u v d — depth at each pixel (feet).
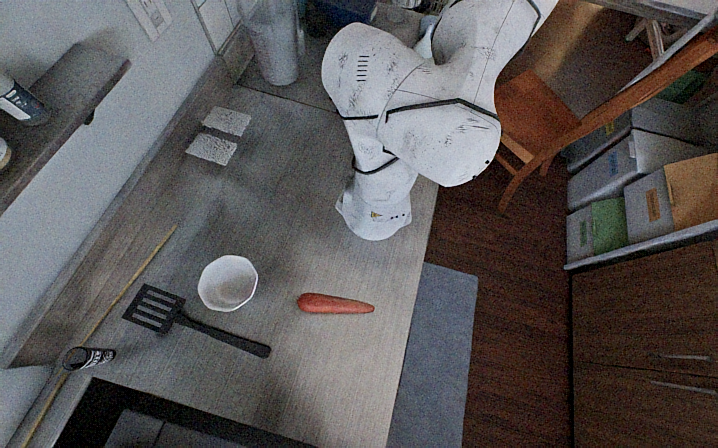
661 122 4.687
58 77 1.244
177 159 2.109
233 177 2.177
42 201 1.387
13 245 1.324
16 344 1.427
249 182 2.173
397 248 2.081
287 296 1.885
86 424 1.764
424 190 2.288
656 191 3.937
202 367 1.689
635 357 3.506
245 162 2.235
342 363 1.765
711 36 3.082
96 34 1.406
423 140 0.987
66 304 1.595
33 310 1.500
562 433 4.189
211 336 1.678
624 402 3.479
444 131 0.949
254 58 2.660
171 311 1.777
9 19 1.101
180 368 1.677
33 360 1.507
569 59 7.442
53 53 1.263
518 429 4.157
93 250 1.661
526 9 1.070
